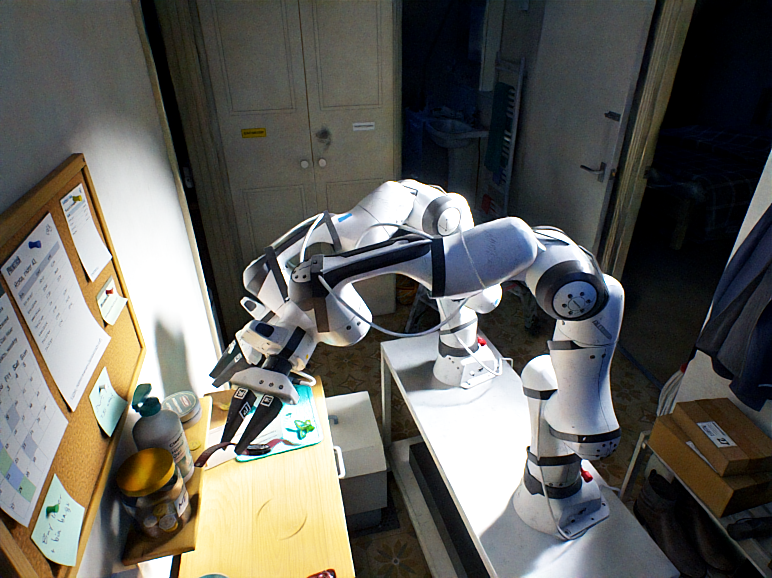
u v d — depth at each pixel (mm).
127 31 1154
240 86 2363
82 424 647
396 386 2638
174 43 2122
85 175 753
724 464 1427
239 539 1003
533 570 1061
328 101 2488
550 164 3083
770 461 1433
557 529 1071
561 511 1092
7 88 590
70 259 672
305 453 1190
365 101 2529
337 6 2291
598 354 892
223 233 2585
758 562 1359
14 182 577
